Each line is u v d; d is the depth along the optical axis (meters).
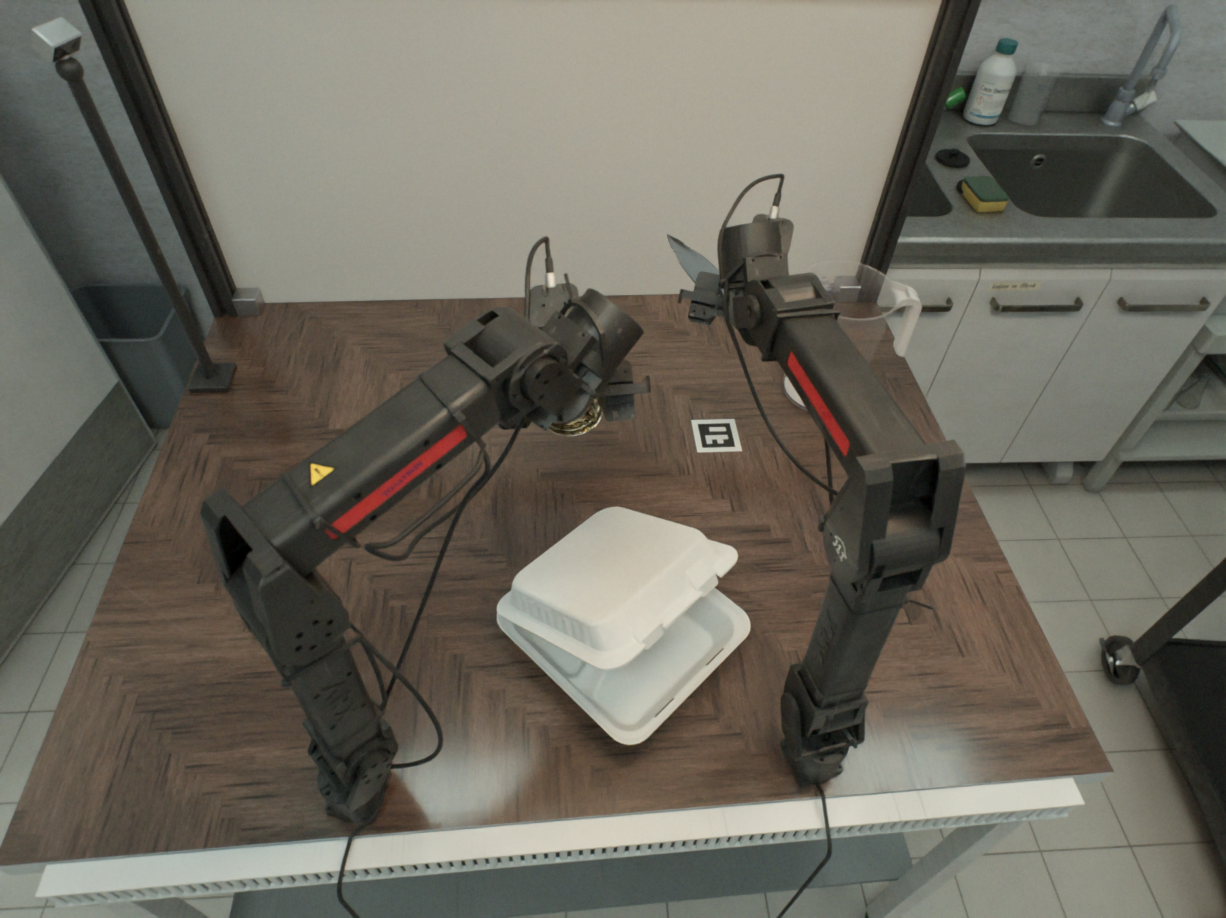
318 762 0.799
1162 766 1.788
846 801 0.870
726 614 0.974
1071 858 1.647
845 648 0.712
